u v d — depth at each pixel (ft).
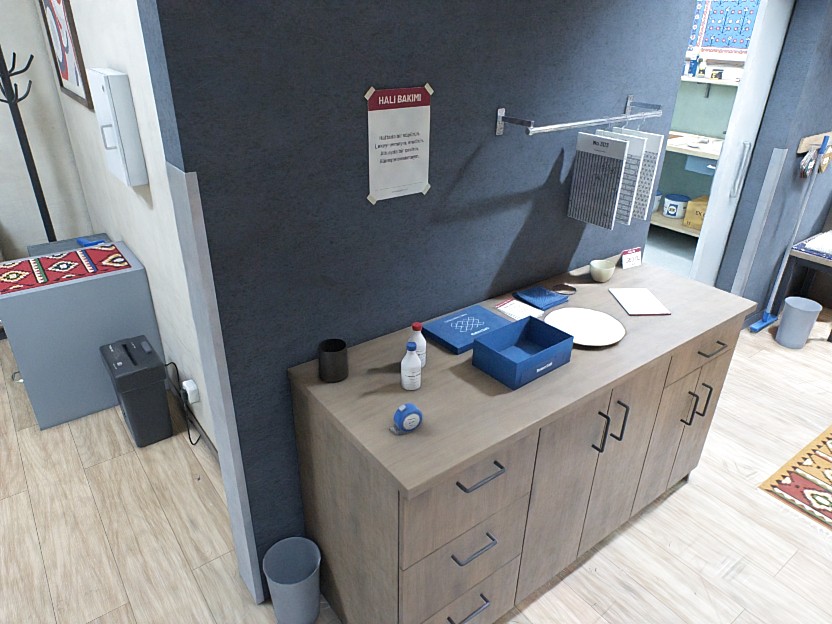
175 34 3.905
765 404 10.125
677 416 7.025
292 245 5.067
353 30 4.653
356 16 4.623
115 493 8.029
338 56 4.660
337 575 6.040
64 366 9.034
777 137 10.405
